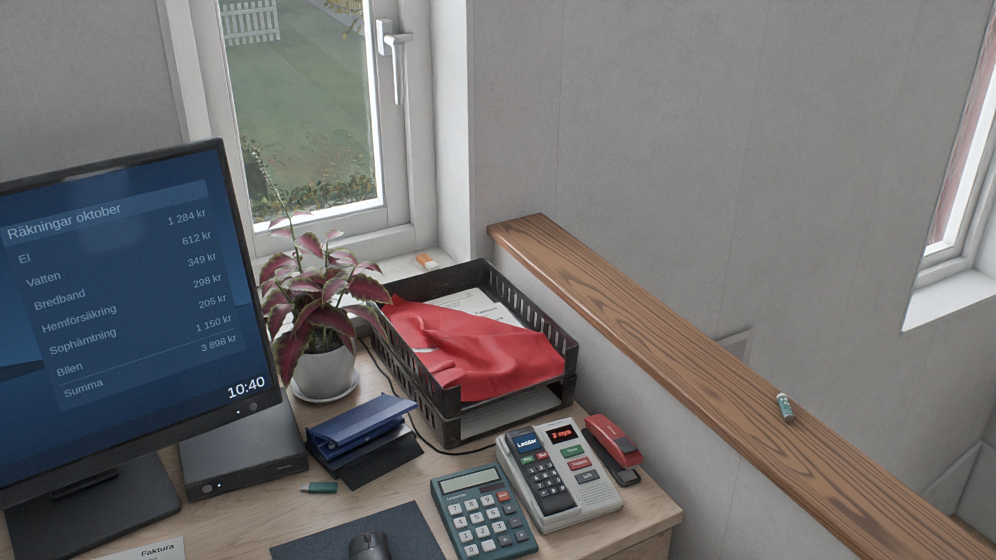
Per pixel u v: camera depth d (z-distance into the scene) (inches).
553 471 47.89
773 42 71.68
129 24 46.44
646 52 65.39
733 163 76.11
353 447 51.41
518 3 57.93
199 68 55.11
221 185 43.99
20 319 39.91
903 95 84.07
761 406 45.96
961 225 115.64
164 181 42.25
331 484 49.33
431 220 69.76
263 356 47.82
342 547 45.46
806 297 91.78
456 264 63.01
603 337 54.65
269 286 48.69
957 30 83.69
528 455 48.85
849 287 95.21
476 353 55.03
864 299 98.02
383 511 47.80
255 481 49.40
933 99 86.93
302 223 65.49
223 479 48.37
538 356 55.60
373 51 61.92
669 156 71.73
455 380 52.61
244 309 46.45
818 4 72.28
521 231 64.40
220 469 48.51
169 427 45.62
